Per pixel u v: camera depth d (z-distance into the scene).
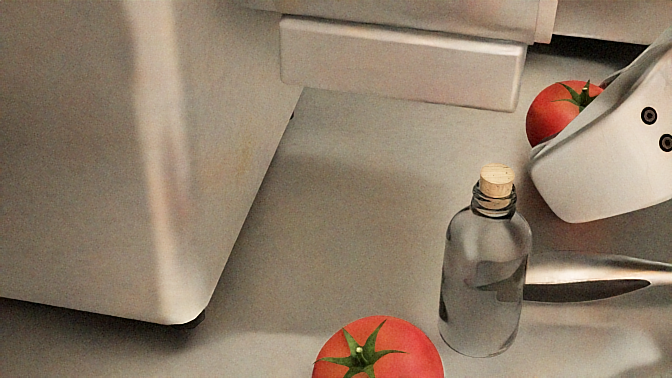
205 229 0.487
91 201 0.465
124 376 0.511
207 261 0.498
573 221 0.526
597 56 0.737
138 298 0.497
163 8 0.404
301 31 0.477
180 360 0.519
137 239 0.473
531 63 0.730
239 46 0.498
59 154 0.452
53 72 0.425
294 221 0.600
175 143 0.443
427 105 0.690
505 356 0.523
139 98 0.425
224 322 0.539
